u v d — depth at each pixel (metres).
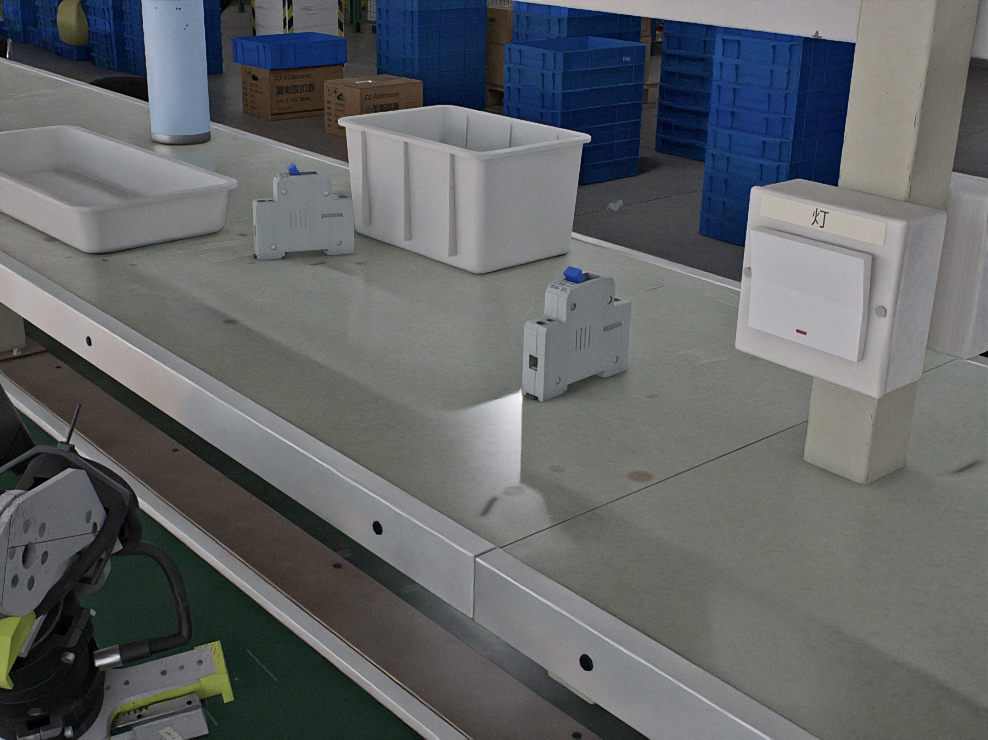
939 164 0.607
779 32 0.678
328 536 1.277
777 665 0.500
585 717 1.009
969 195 0.615
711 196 5.147
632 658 0.503
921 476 0.664
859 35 0.597
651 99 8.393
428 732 0.975
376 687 1.024
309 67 7.562
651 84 8.350
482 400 0.748
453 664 1.053
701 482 0.652
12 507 0.538
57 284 0.941
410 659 1.058
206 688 0.687
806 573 0.567
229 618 1.132
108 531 0.611
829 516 0.619
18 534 0.542
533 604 0.546
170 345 0.824
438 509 0.618
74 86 1.810
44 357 1.697
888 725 0.465
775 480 0.656
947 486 0.654
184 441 1.483
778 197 0.604
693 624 0.526
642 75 6.131
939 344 0.645
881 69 0.592
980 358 0.830
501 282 0.969
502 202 0.972
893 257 0.564
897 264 0.564
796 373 0.801
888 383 0.590
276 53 7.343
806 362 0.614
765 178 4.949
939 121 0.595
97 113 1.611
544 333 0.732
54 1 9.926
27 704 0.610
